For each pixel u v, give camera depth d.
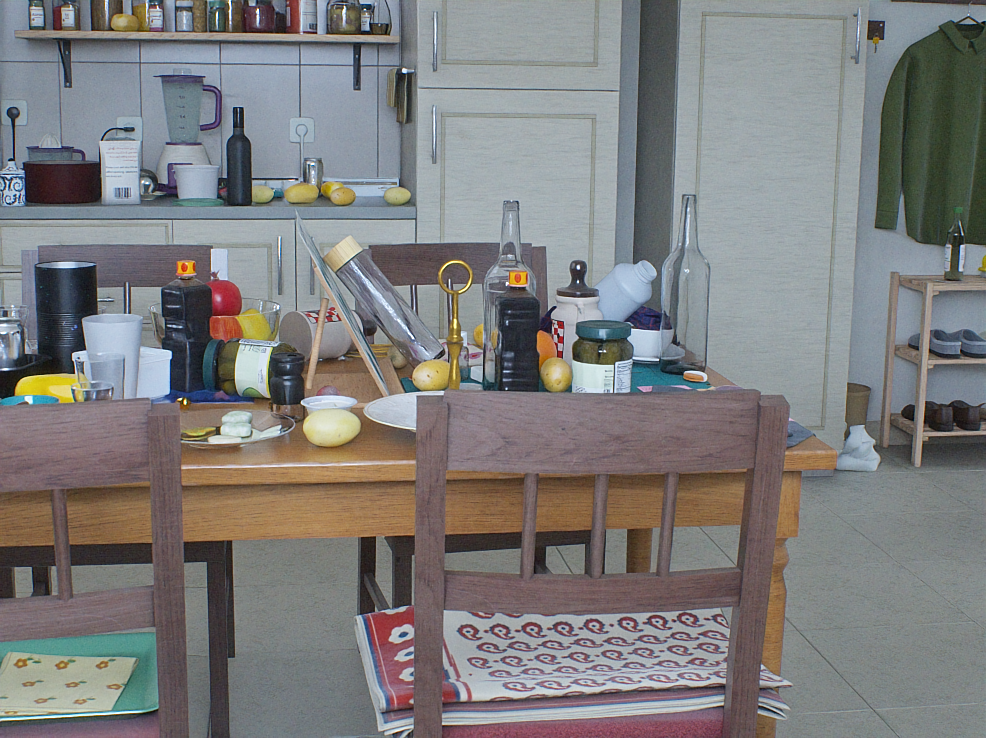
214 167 4.329
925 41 4.941
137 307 4.189
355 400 2.158
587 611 1.714
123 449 1.567
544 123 4.263
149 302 4.192
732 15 4.381
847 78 4.471
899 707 2.994
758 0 4.386
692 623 2.134
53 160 4.345
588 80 4.259
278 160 4.751
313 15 4.525
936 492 4.621
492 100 4.229
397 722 1.814
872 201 5.072
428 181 4.245
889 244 5.110
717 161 4.459
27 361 2.350
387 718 1.831
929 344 4.996
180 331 2.346
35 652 2.002
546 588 1.708
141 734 1.776
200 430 2.070
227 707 2.782
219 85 4.680
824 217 4.542
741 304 4.554
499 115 4.238
